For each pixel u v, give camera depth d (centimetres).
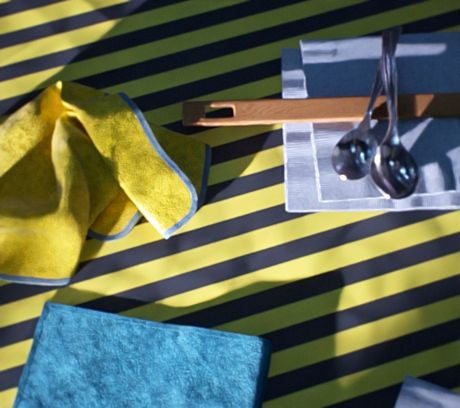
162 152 69.9
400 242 69.1
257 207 70.4
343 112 71.8
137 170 69.2
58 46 76.6
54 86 73.7
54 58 76.1
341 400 64.3
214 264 68.6
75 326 66.4
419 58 74.4
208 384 64.1
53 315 66.8
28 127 71.7
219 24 77.3
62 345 65.9
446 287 67.7
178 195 69.5
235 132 73.1
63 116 70.2
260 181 71.3
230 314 67.0
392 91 71.6
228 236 69.5
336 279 68.0
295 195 70.2
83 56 76.1
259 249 69.0
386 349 65.8
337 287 67.7
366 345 65.9
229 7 78.0
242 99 74.3
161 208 69.1
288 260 68.6
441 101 72.1
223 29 77.1
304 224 69.8
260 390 63.8
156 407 63.9
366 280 67.9
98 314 66.8
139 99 74.4
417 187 68.5
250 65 75.6
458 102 72.1
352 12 77.7
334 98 72.3
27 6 78.2
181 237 69.5
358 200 70.0
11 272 68.2
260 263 68.6
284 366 65.4
